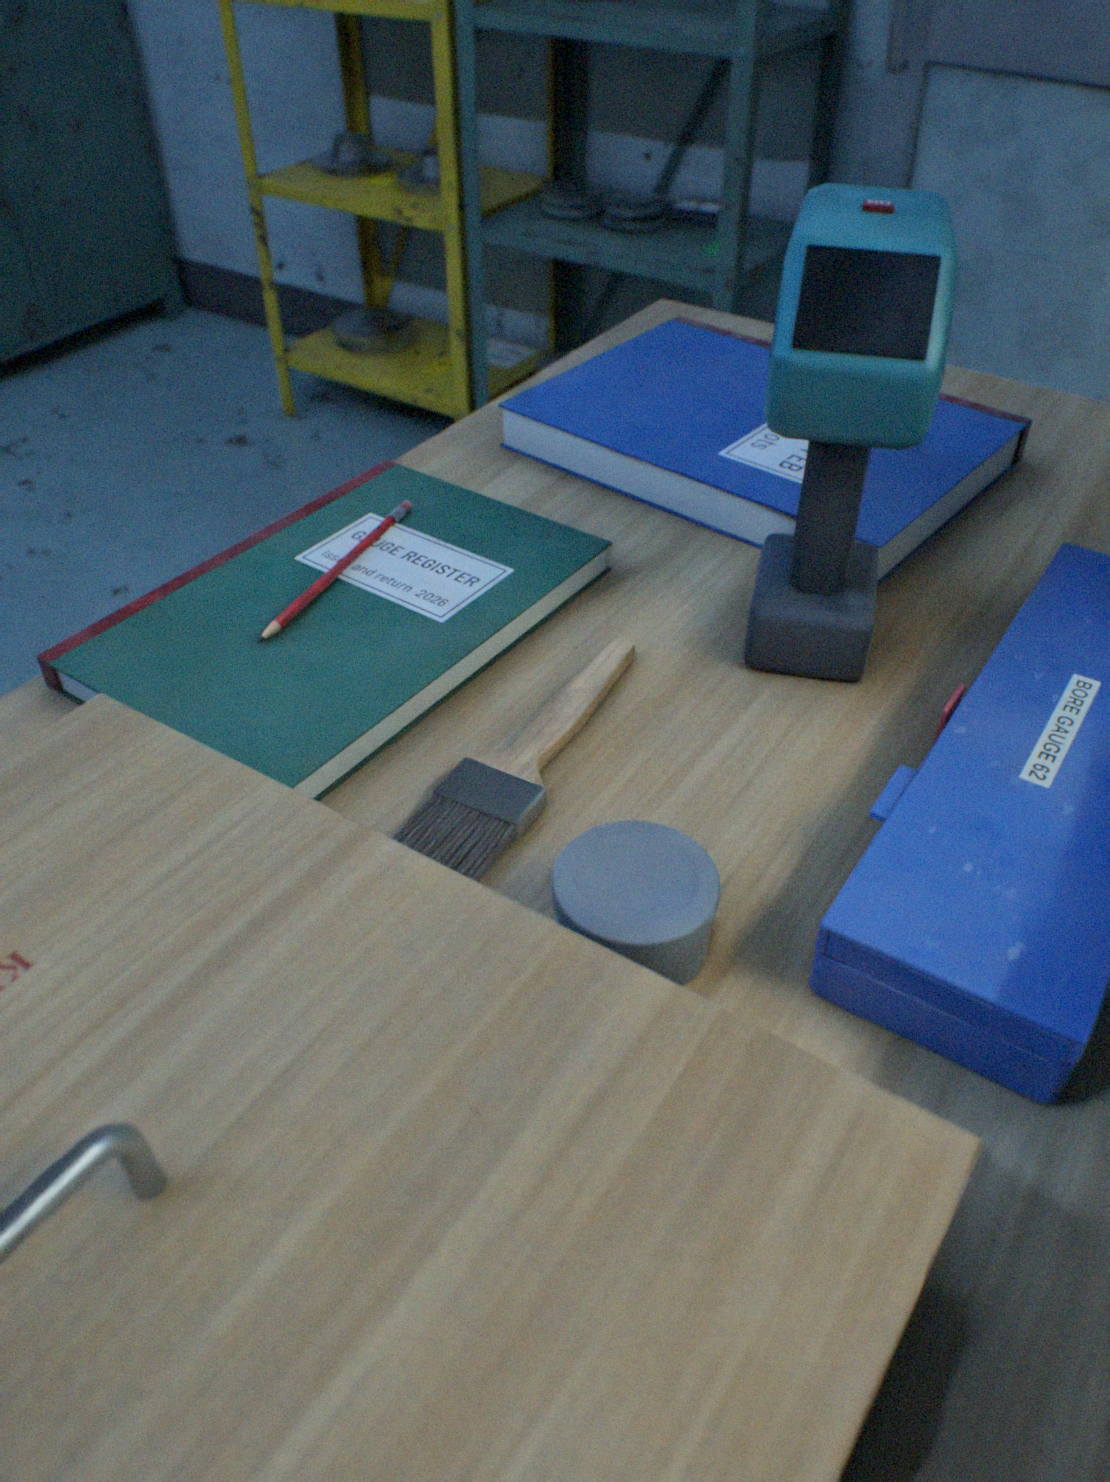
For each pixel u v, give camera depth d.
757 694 0.674
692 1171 0.368
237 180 3.100
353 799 0.604
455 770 0.602
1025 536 0.810
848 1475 0.367
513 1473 0.302
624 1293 0.339
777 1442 0.308
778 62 2.179
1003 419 0.873
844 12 2.045
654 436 0.849
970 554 0.792
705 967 0.522
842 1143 0.376
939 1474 0.367
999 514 0.834
